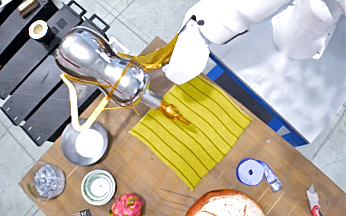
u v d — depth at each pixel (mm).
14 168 1660
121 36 1833
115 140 834
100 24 1859
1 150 1688
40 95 1252
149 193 796
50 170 811
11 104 1248
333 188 778
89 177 797
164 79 872
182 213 780
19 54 1304
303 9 669
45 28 1216
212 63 1767
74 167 820
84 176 813
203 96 853
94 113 584
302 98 814
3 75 1283
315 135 788
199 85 862
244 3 443
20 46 1400
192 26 569
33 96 1252
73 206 794
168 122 839
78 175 814
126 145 829
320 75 828
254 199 782
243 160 807
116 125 844
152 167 812
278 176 793
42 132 1213
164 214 781
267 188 787
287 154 806
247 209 700
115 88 561
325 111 802
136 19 1857
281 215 768
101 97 866
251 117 835
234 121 832
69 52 536
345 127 1644
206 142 822
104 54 559
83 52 539
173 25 1837
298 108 808
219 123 833
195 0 1874
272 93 821
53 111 1233
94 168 817
